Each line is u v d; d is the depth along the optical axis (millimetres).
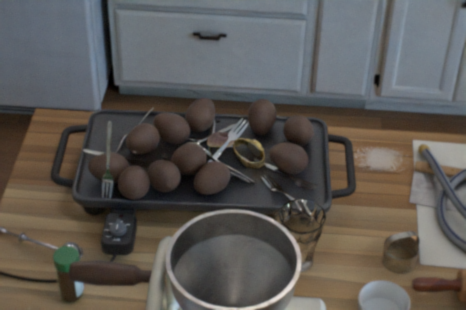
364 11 3139
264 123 1878
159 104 3519
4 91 3278
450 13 3122
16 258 1718
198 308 1082
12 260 1714
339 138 1898
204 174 1742
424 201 1848
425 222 1808
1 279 1679
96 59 3245
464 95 3332
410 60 3258
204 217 1176
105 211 1815
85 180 1797
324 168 1833
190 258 1188
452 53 3218
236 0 3147
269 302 1073
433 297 1669
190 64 3336
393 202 1851
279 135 1911
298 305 1203
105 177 1757
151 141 1827
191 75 3368
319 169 1835
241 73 3346
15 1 3027
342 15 3156
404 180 1900
